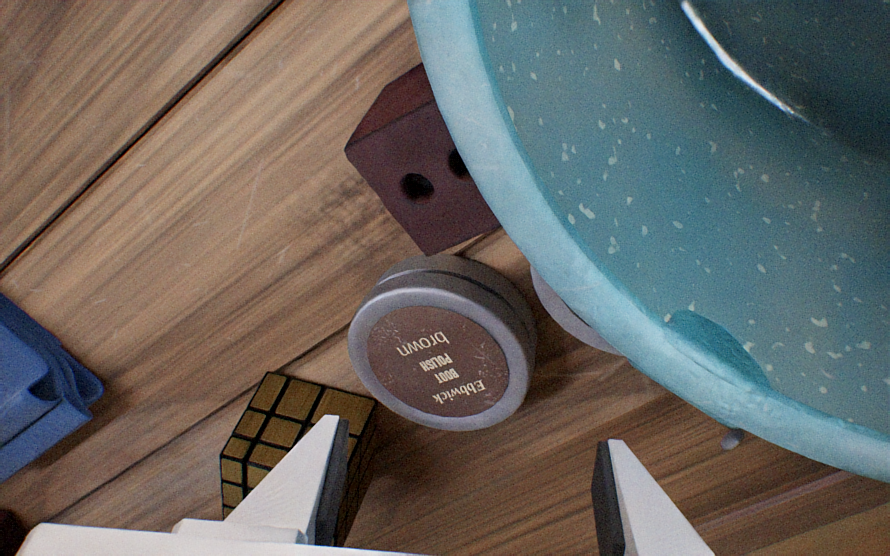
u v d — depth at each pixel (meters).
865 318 0.272
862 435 0.250
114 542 0.148
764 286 0.269
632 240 0.252
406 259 0.493
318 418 0.539
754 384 0.250
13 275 0.567
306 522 0.179
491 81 0.221
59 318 0.578
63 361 0.585
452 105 0.223
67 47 0.473
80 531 0.149
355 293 0.516
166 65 0.466
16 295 0.576
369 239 0.494
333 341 0.540
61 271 0.557
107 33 0.464
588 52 0.257
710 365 0.248
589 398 0.518
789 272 0.275
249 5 0.439
